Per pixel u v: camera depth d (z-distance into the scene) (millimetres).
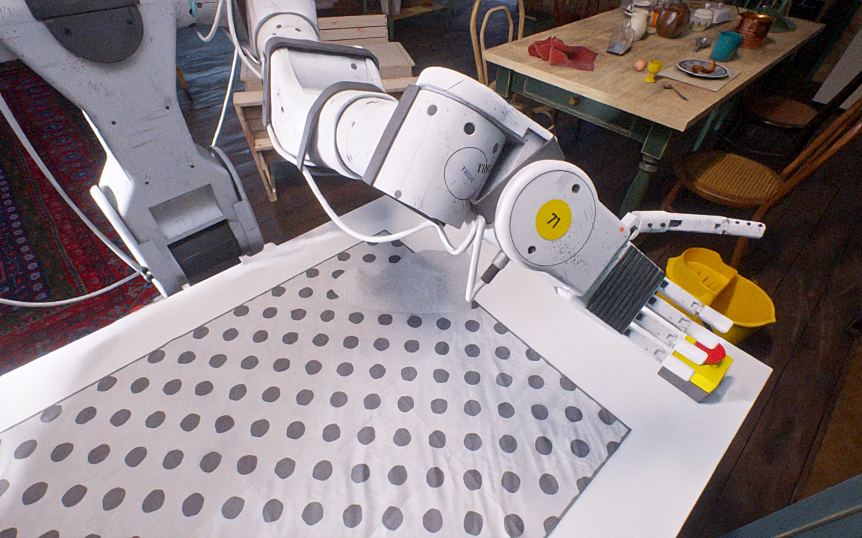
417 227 373
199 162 707
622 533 491
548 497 516
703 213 2212
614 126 1520
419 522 493
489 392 616
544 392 618
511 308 734
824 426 1368
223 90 3186
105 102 560
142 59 561
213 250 824
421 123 280
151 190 676
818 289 1815
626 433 576
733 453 1299
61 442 550
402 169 283
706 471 543
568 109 1619
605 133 2820
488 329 699
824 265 1926
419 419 584
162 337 673
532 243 295
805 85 3531
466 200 297
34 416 575
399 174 284
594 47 1746
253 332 683
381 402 601
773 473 1258
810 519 675
